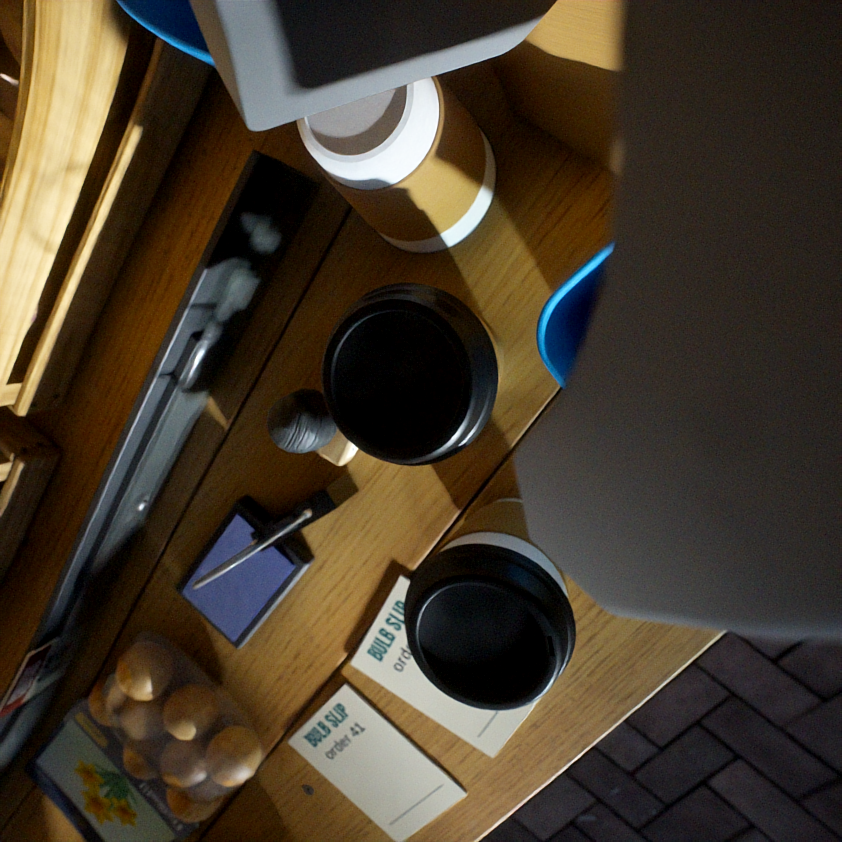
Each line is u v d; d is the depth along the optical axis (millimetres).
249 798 411
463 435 187
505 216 264
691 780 1190
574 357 221
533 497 63
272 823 410
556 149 251
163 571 383
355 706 357
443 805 355
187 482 359
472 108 258
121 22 240
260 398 328
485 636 201
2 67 318
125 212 304
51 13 223
